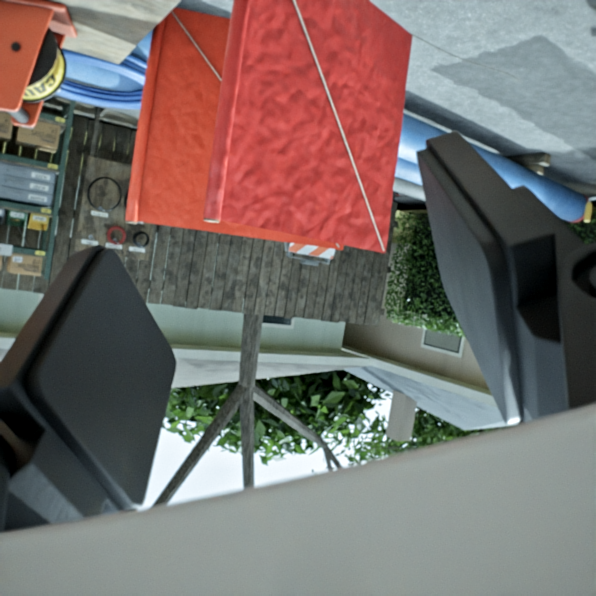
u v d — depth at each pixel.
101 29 0.940
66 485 0.067
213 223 1.078
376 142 0.976
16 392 0.063
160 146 1.041
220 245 5.920
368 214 0.986
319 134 0.854
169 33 1.026
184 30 1.036
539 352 0.053
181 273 5.702
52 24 0.908
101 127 5.061
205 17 1.042
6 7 0.823
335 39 0.853
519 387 0.066
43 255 4.318
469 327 0.082
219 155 0.688
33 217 4.272
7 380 0.063
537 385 0.057
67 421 0.068
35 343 0.069
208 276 5.882
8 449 0.063
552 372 0.054
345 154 0.910
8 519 0.061
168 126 1.044
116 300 0.091
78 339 0.076
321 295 6.771
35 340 0.070
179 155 1.053
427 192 0.086
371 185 0.983
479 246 0.058
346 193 0.927
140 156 1.018
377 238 1.017
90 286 0.084
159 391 0.098
